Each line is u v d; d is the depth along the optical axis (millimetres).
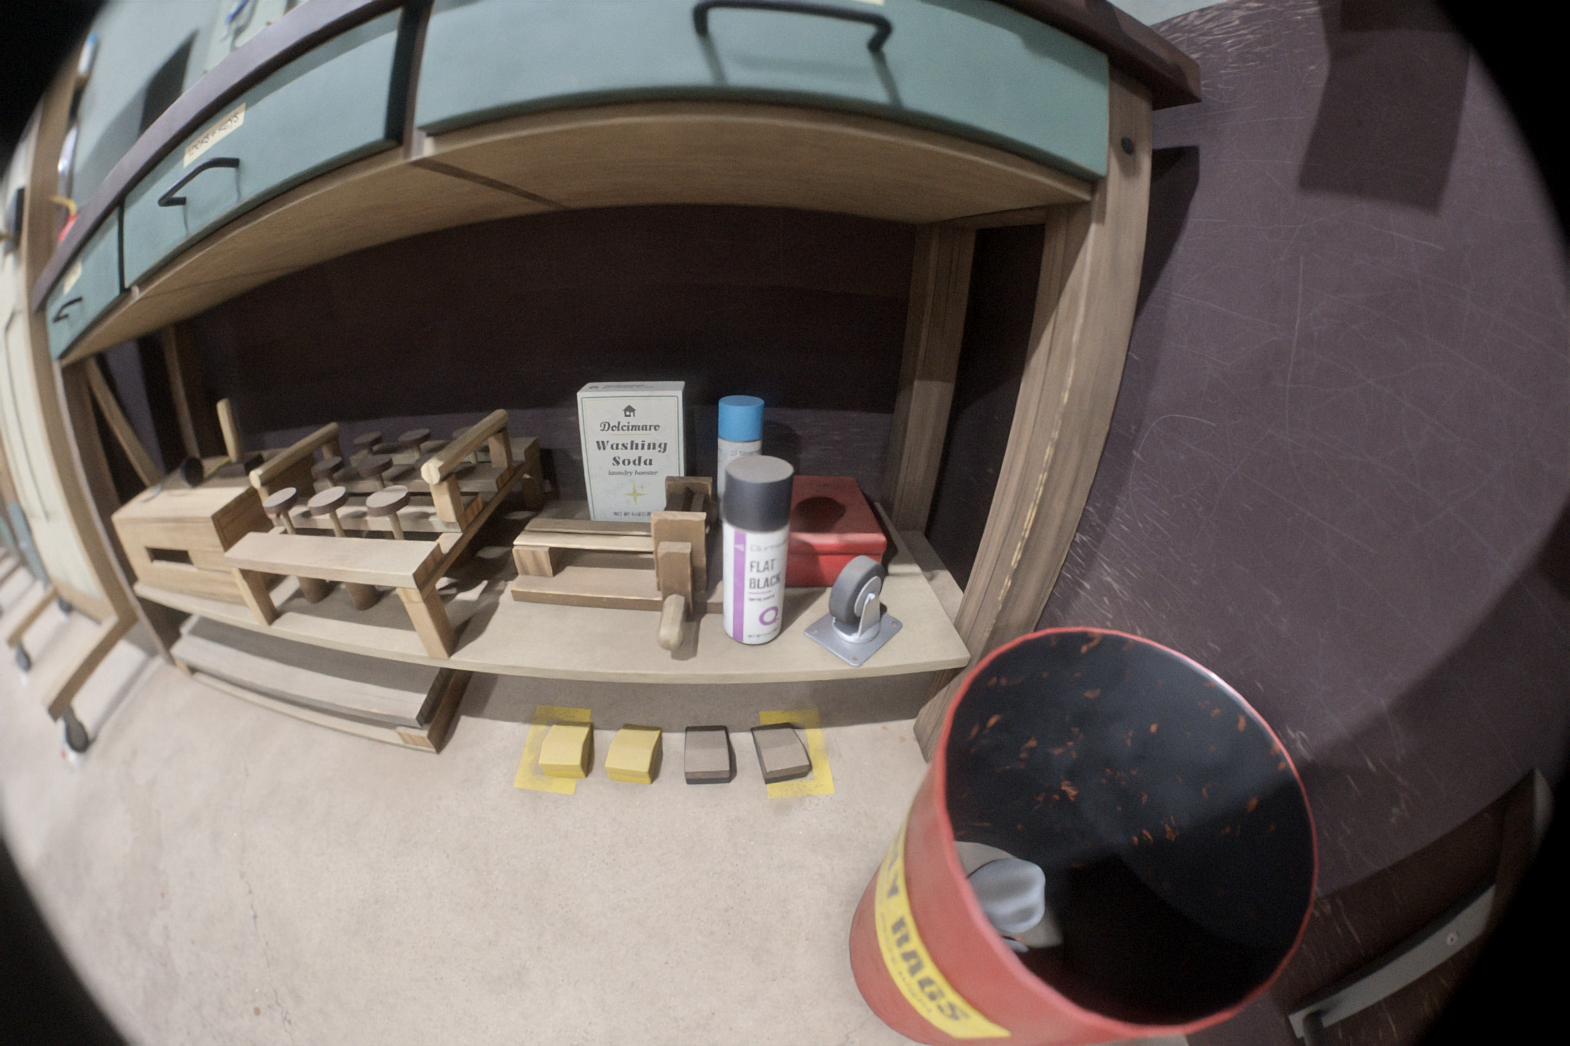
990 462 709
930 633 531
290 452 448
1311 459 196
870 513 639
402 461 637
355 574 362
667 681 463
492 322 663
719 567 595
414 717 478
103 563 261
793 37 195
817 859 464
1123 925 252
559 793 508
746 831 495
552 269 639
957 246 573
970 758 372
